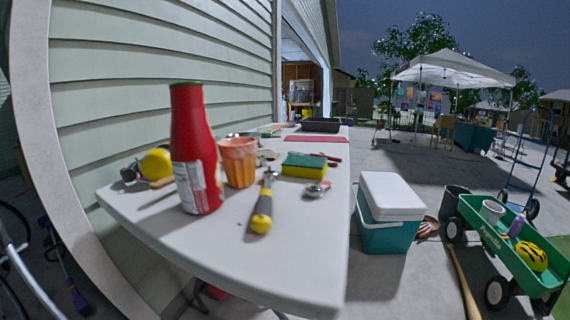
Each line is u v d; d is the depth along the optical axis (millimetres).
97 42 262
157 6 393
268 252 196
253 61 1106
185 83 203
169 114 577
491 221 713
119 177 401
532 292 246
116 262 361
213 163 256
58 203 213
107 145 356
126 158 427
